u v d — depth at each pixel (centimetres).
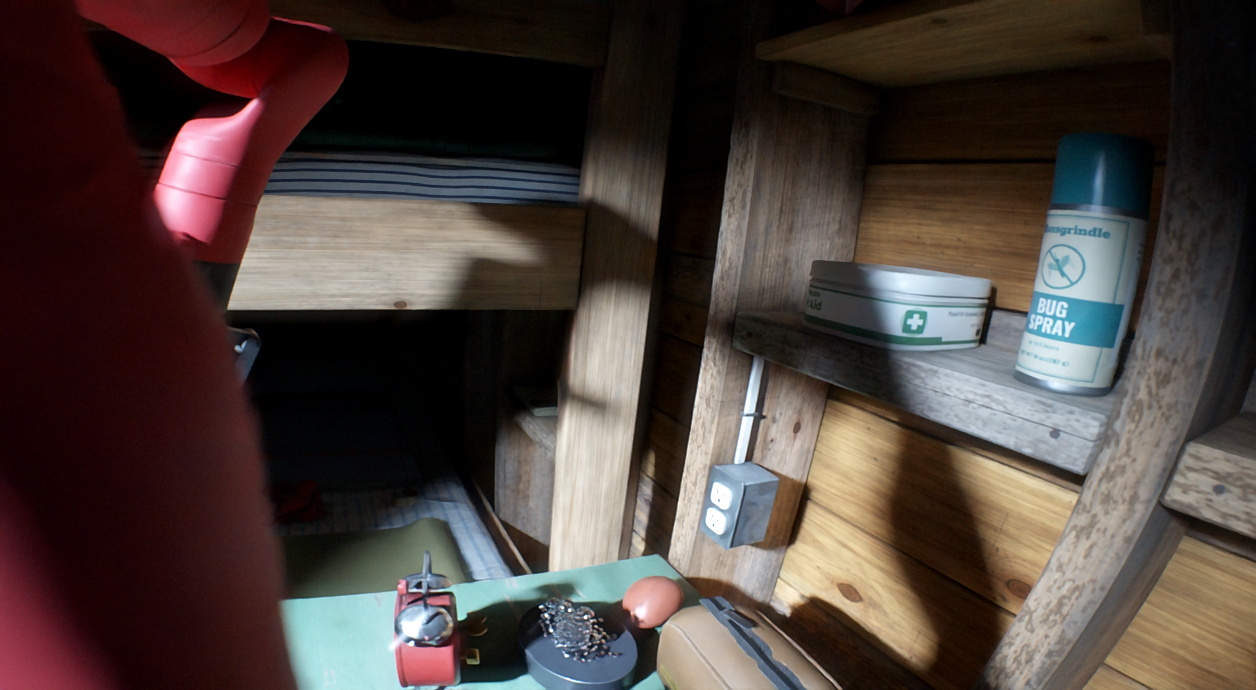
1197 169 22.9
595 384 73.2
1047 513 43.8
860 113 58.6
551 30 59.1
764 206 57.7
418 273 60.9
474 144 67.1
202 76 31.3
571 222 66.4
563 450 75.0
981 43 39.0
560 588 62.6
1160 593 33.9
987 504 49.3
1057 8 29.5
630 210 69.0
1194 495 23.1
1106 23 29.8
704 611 44.9
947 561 52.5
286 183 56.9
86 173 5.3
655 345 104.3
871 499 62.1
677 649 42.2
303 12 48.2
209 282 34.5
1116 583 26.9
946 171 53.2
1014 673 30.3
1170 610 32.8
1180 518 30.1
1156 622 33.5
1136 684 33.4
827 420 68.8
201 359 6.2
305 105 34.4
